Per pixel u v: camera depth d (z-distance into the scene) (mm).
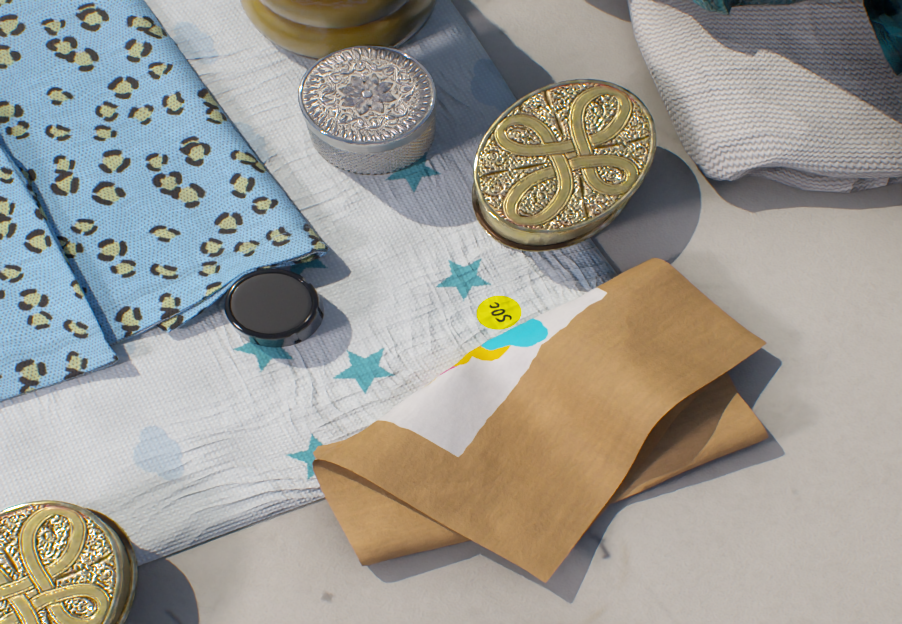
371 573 616
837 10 669
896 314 645
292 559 617
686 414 618
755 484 625
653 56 659
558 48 677
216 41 677
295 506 621
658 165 663
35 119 662
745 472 627
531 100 631
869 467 627
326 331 642
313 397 634
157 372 637
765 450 629
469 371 627
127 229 649
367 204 657
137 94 665
